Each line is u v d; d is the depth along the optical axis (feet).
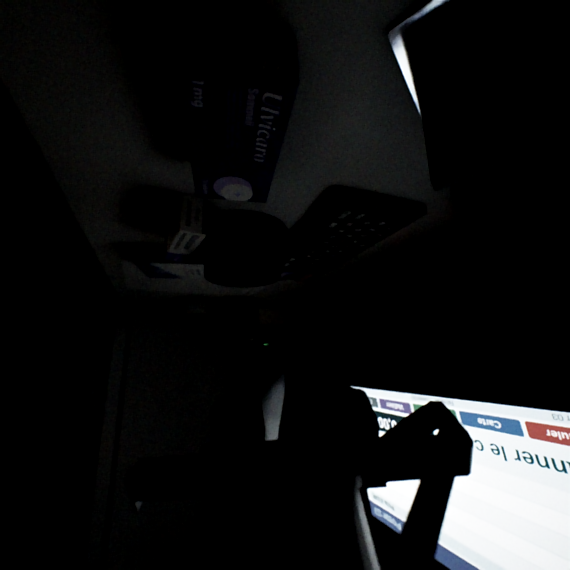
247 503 0.345
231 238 1.059
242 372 3.799
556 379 0.921
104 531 2.844
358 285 2.259
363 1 0.451
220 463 0.463
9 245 7.562
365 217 1.058
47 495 5.978
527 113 0.504
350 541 0.298
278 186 0.927
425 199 1.035
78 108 0.622
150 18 0.464
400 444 0.469
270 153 0.630
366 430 0.441
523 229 0.995
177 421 3.347
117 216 1.081
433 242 1.438
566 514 0.909
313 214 1.075
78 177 0.850
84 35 0.485
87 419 7.266
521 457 1.018
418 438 0.478
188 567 3.033
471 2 0.451
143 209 1.038
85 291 7.985
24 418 6.762
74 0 0.438
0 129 4.322
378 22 0.480
